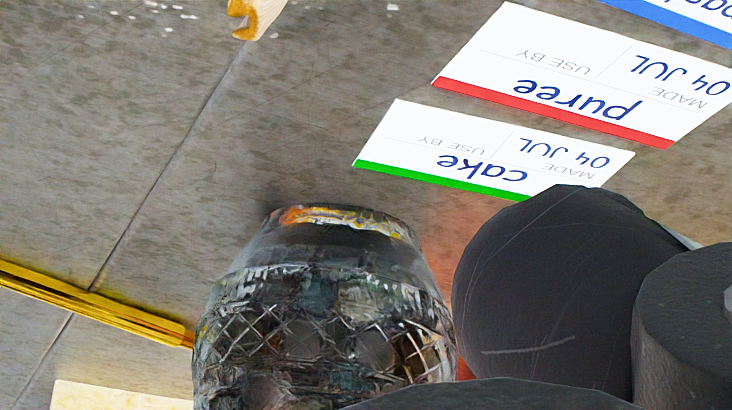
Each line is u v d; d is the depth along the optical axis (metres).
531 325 0.099
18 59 0.390
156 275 0.537
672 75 0.326
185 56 0.370
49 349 0.673
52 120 0.424
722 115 0.339
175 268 0.526
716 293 0.089
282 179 0.432
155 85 0.389
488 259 0.104
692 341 0.085
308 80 0.369
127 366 0.666
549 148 0.375
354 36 0.343
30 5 0.360
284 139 0.405
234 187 0.445
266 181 0.436
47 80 0.399
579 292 0.096
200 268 0.521
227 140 0.413
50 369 0.698
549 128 0.366
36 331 0.640
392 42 0.342
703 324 0.086
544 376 0.098
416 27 0.333
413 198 0.426
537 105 0.354
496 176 0.398
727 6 0.294
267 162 0.422
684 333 0.086
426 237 0.452
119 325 0.573
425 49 0.342
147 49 0.371
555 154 0.377
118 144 0.431
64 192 0.476
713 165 0.365
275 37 0.351
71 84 0.399
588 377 0.094
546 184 0.396
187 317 0.579
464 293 0.106
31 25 0.370
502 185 0.402
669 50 0.316
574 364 0.095
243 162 0.426
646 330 0.087
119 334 0.619
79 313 0.568
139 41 0.367
